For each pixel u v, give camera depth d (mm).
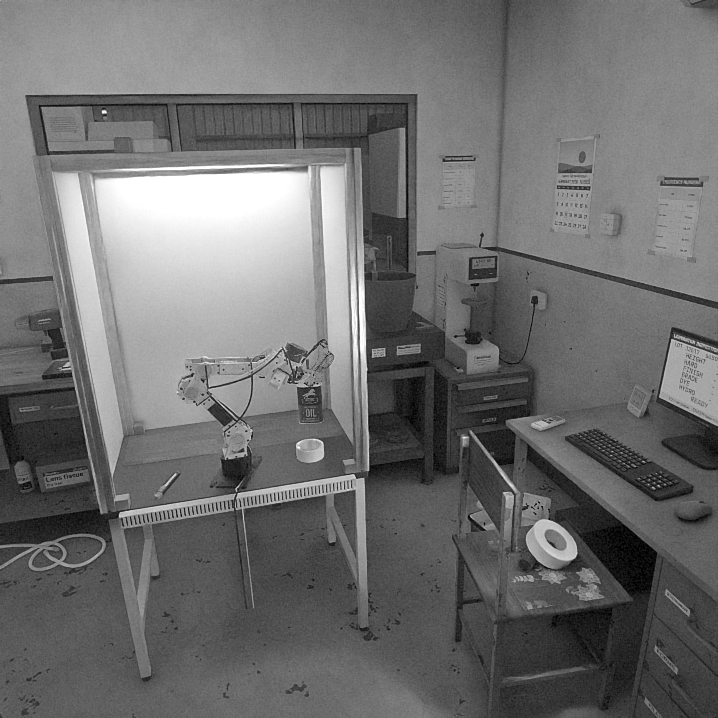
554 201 2905
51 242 1496
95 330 1973
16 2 2577
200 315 2262
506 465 3395
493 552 1918
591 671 1785
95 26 2683
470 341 3243
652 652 1585
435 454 3410
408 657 2075
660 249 2245
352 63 3021
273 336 2368
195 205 2134
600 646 2093
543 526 1870
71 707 1907
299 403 2327
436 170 3312
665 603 1516
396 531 2806
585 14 2517
